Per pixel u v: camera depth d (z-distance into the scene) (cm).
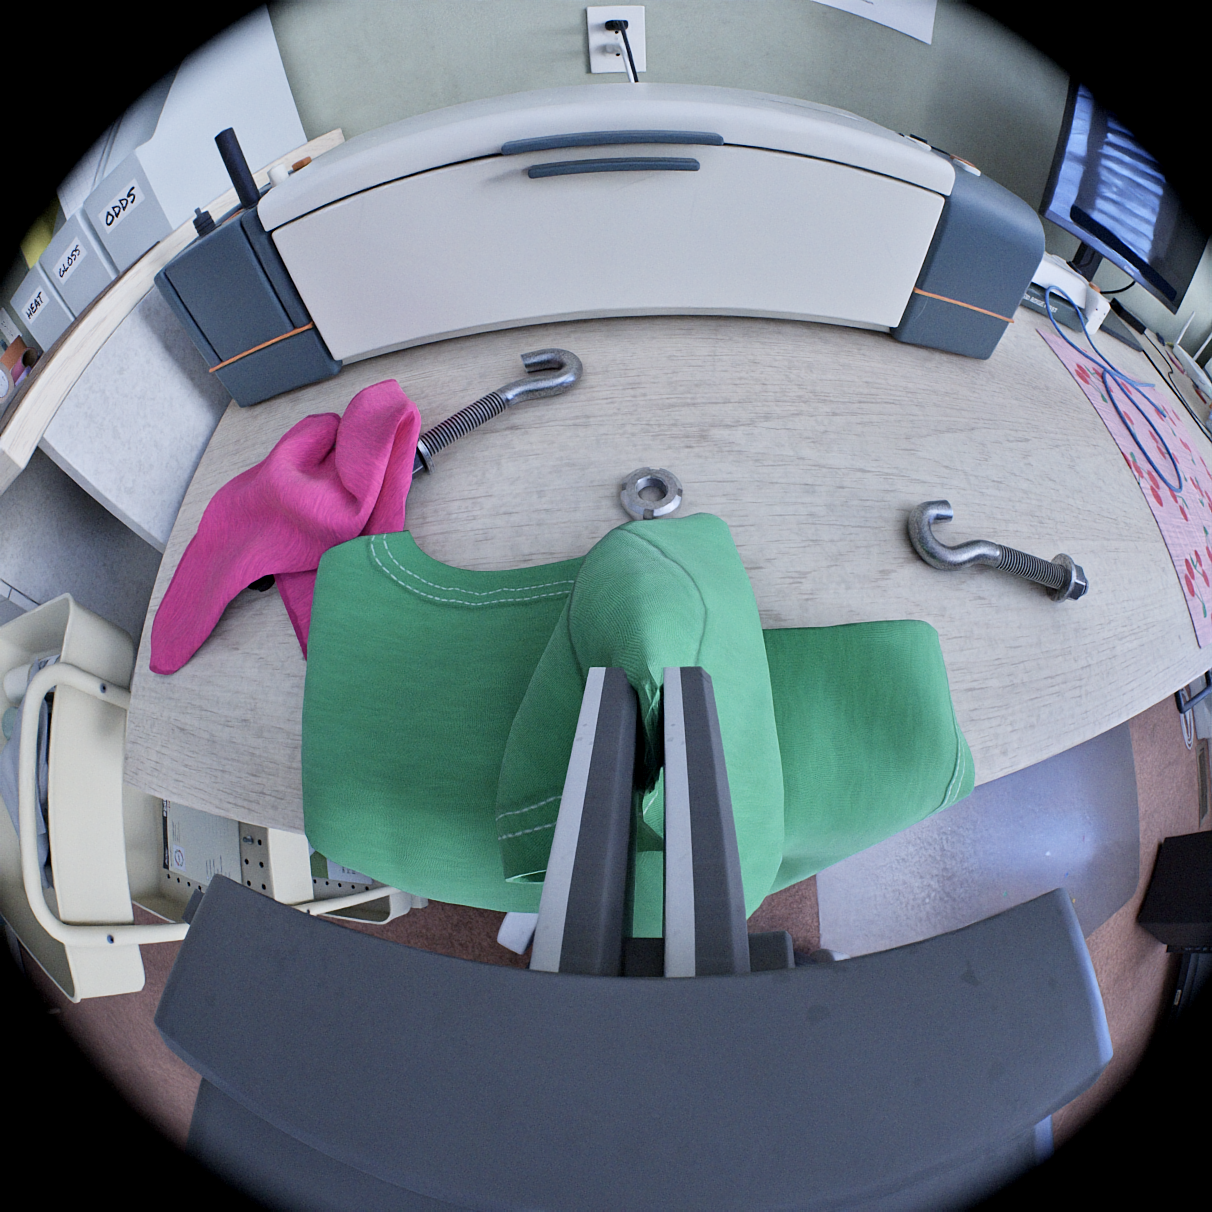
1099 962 50.7
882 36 18.0
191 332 18.0
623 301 23.6
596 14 21.7
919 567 19.2
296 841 43.4
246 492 19.1
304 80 20.6
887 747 14.9
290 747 16.9
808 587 19.0
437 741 14.9
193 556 21.1
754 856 12.4
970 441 22.5
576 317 25.9
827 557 19.5
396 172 13.8
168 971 58.8
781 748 15.2
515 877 10.5
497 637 17.2
